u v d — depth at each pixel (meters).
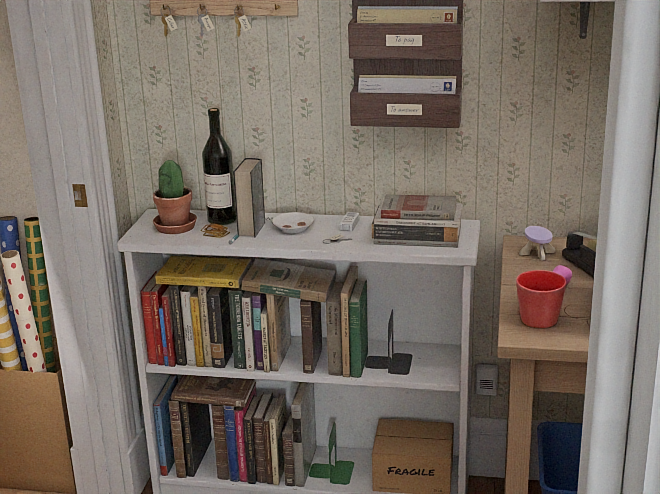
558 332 2.218
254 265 2.740
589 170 2.630
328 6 2.578
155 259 2.846
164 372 2.795
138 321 2.740
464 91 2.604
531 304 2.207
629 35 0.272
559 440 2.738
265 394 2.936
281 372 2.745
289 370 2.753
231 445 2.866
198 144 2.784
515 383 2.233
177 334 2.758
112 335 2.754
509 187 2.683
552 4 2.484
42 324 2.988
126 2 2.662
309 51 2.631
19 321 2.778
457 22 2.479
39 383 2.873
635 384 0.307
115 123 2.764
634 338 0.307
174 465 2.994
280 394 3.018
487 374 2.871
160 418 2.874
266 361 2.733
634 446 0.304
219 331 2.730
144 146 2.814
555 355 2.157
